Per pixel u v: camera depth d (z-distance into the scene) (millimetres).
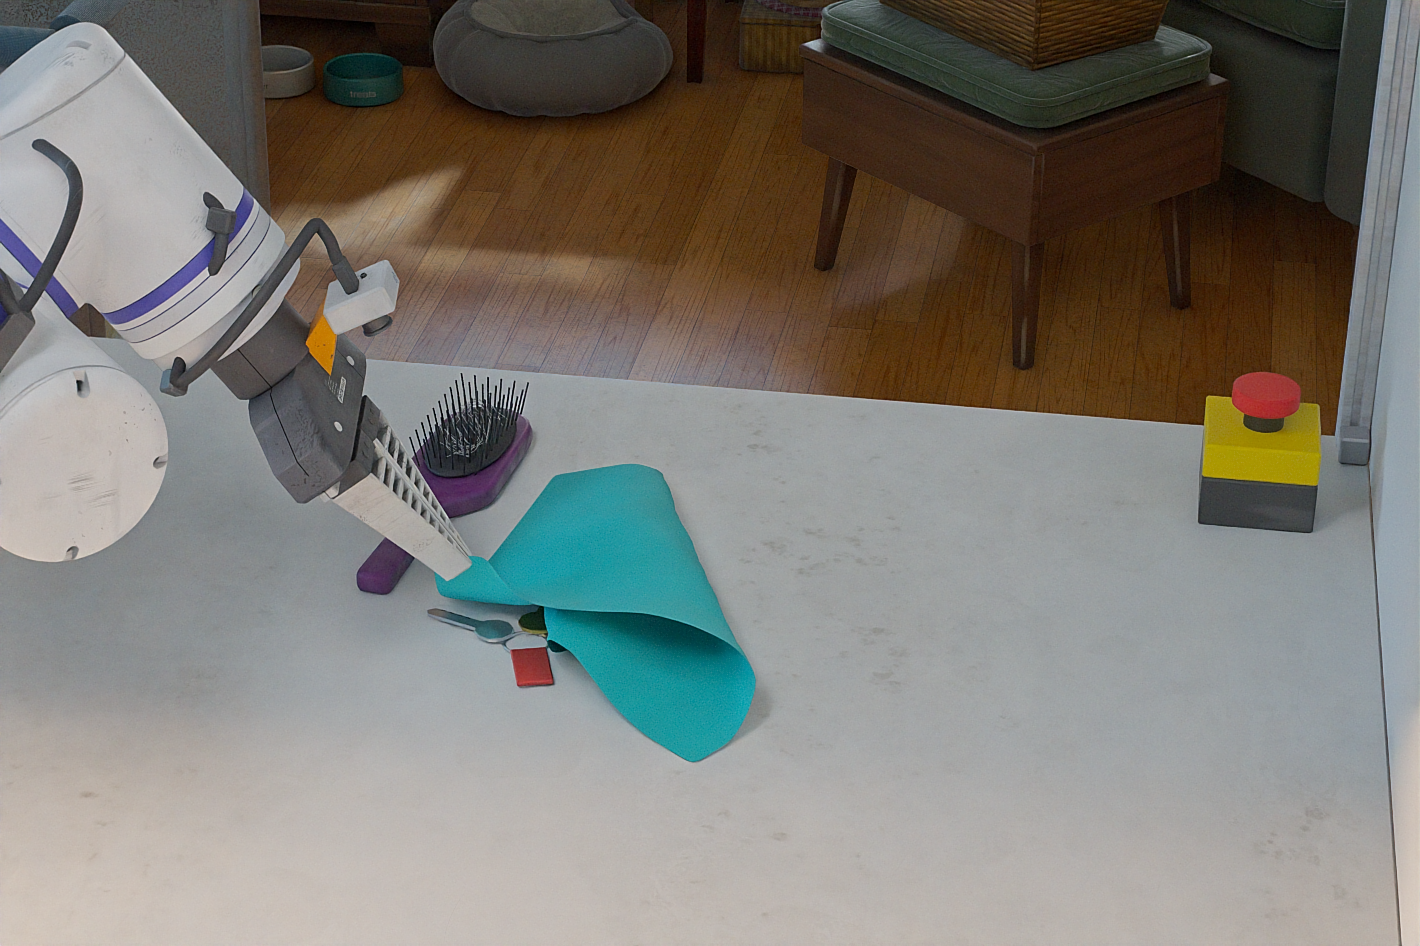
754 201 4503
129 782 1645
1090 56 3972
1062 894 1569
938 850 1601
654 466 1961
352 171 4580
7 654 1755
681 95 4862
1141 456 1981
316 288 4224
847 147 4146
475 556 1764
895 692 1732
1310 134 4138
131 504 1508
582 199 4501
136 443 1496
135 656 1755
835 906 1557
